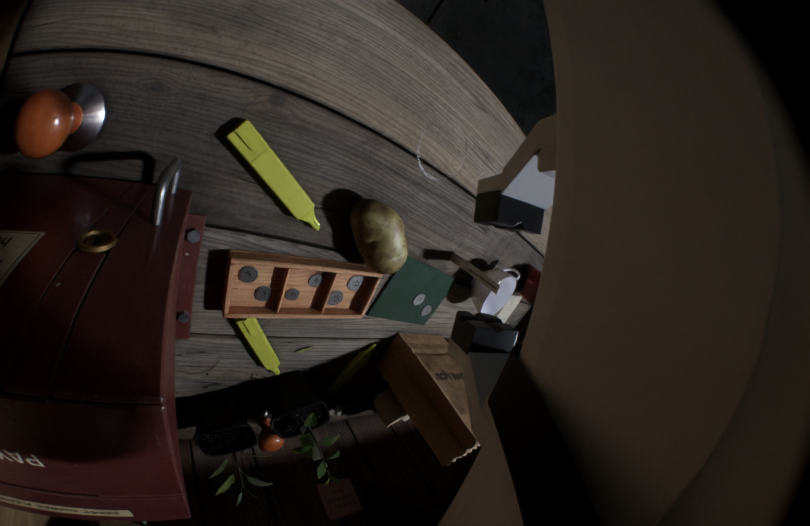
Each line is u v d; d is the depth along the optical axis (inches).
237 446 14.85
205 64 5.33
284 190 9.08
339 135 8.94
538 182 2.21
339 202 10.91
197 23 4.03
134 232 4.26
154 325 2.98
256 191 9.02
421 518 15.35
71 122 2.93
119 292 3.01
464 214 14.65
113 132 5.00
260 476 17.52
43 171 3.99
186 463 15.12
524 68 39.00
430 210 13.37
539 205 2.58
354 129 8.99
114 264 3.33
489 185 2.76
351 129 8.95
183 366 12.43
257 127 7.48
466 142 11.32
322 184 10.04
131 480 2.97
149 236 4.41
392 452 24.63
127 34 3.04
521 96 44.44
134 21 2.84
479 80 9.07
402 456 24.67
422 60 7.74
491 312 19.89
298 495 17.36
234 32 4.81
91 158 5.02
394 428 27.45
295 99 7.35
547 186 2.23
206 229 8.98
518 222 2.67
